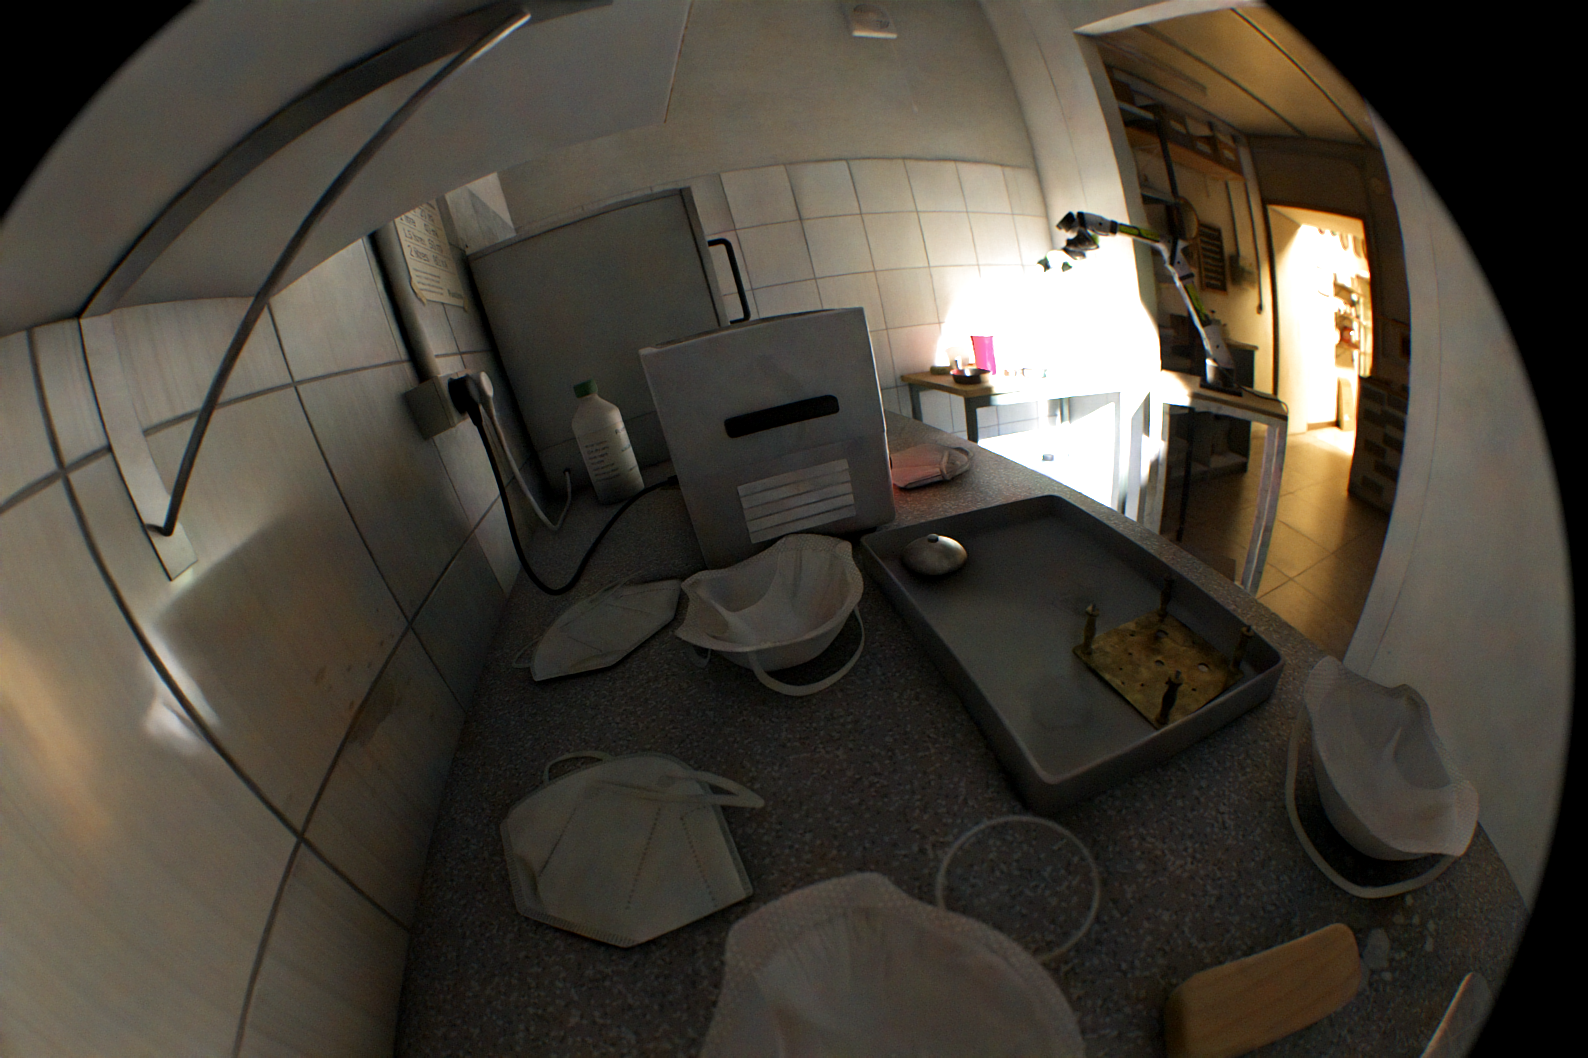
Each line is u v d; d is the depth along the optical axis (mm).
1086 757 223
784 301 1343
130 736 103
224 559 173
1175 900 152
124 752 98
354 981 176
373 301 343
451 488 477
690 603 360
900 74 884
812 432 400
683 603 453
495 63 93
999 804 225
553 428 806
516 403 799
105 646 97
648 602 447
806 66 870
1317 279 1648
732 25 754
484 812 304
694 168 1068
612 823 262
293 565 228
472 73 94
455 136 141
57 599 73
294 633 220
